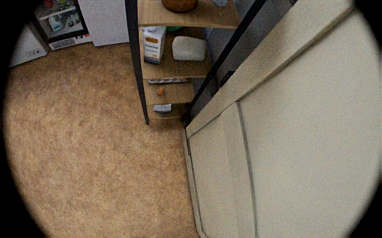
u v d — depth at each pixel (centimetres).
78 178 128.8
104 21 128.2
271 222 39.0
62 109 140.3
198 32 85.3
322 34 21.5
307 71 27.2
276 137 38.6
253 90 46.8
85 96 149.9
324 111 24.3
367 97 15.3
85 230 114.9
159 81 110.3
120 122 152.7
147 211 137.1
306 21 23.1
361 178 15.8
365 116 15.9
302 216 28.0
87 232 114.9
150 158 150.9
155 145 155.0
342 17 16.2
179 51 72.8
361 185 15.5
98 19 123.0
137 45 48.7
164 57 77.0
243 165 52.8
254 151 48.6
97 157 139.2
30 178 110.3
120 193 135.9
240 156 54.5
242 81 49.5
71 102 144.6
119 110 155.2
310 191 27.0
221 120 71.5
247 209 50.2
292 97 32.3
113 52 168.2
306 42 24.6
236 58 69.5
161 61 76.2
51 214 107.7
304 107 29.2
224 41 78.3
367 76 14.8
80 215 118.5
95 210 124.7
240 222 54.9
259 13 48.7
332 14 17.1
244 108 52.7
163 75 74.6
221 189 76.7
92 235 115.4
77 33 137.8
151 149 153.2
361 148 16.6
